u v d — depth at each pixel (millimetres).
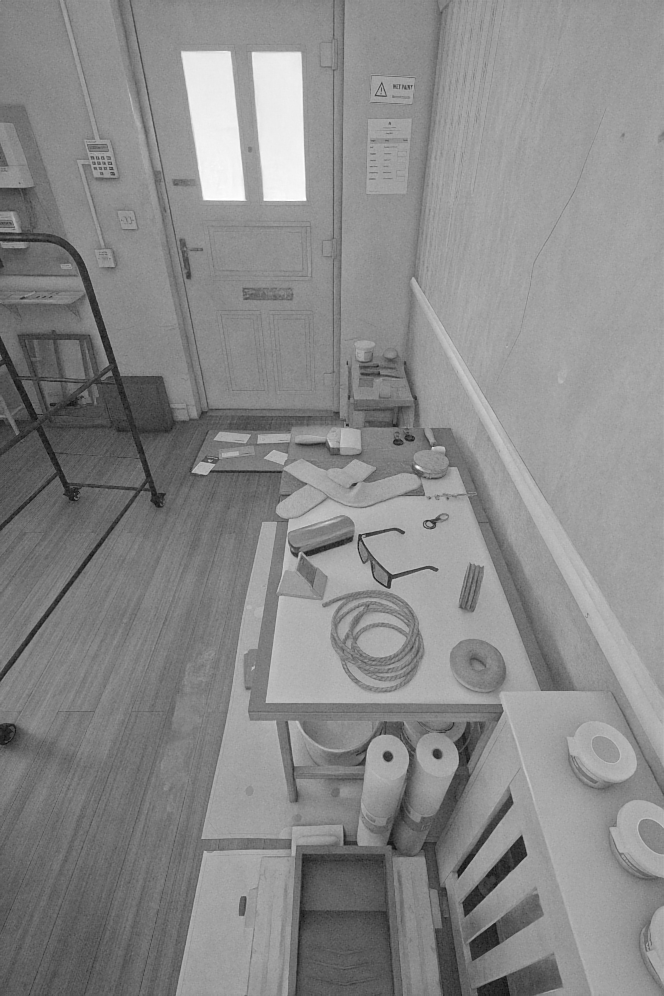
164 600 1877
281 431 2979
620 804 590
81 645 1707
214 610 1838
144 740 1436
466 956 941
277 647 874
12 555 2078
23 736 1444
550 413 925
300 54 2075
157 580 1963
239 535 2192
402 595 975
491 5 1288
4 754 1401
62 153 2193
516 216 1104
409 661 839
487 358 1310
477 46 1415
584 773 595
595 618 729
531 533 1012
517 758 675
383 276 2540
